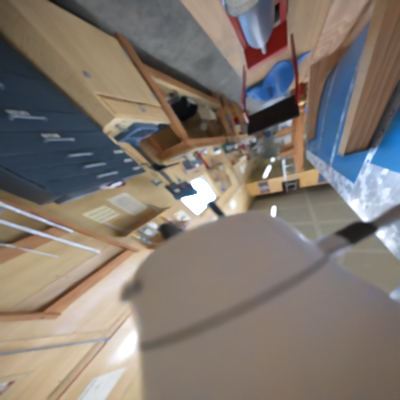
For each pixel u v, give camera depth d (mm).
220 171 3078
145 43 963
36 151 606
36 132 610
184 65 1298
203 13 179
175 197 1650
